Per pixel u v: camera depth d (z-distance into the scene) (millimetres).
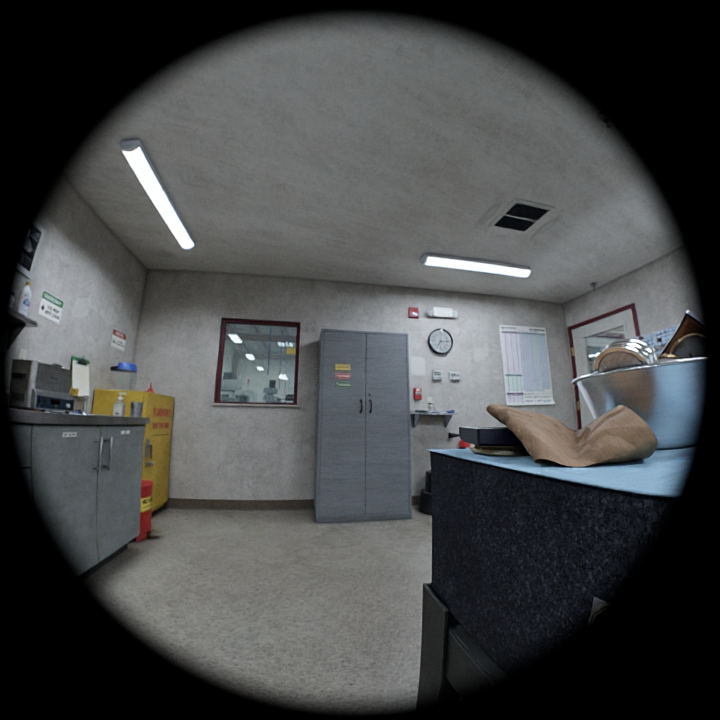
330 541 2254
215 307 3302
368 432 2883
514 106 1418
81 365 2201
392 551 2075
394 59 1228
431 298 3770
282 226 2563
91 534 1344
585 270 3142
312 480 3150
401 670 952
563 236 2564
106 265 2474
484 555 295
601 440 256
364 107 1495
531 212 2442
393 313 3646
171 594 1371
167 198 2091
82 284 2173
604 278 3289
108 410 2382
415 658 1017
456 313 3711
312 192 2160
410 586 1589
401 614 1326
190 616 1210
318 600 1445
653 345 2363
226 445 3069
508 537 262
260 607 1352
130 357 2996
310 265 3235
